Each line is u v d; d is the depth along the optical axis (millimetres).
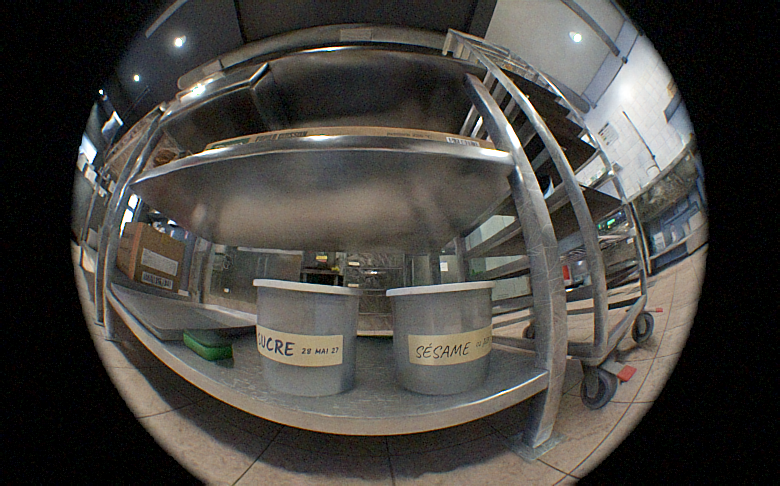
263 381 169
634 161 993
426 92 494
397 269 1943
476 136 706
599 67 984
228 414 162
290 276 1802
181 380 166
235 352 238
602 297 175
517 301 446
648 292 364
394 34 1342
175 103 289
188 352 145
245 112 388
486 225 2512
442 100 518
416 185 346
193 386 179
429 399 168
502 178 316
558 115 428
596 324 171
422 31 1315
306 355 179
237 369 175
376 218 478
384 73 436
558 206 343
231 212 420
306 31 1211
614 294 858
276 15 1036
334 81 449
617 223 1151
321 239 628
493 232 2480
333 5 1107
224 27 855
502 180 322
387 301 1809
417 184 343
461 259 825
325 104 523
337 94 493
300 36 1235
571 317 869
